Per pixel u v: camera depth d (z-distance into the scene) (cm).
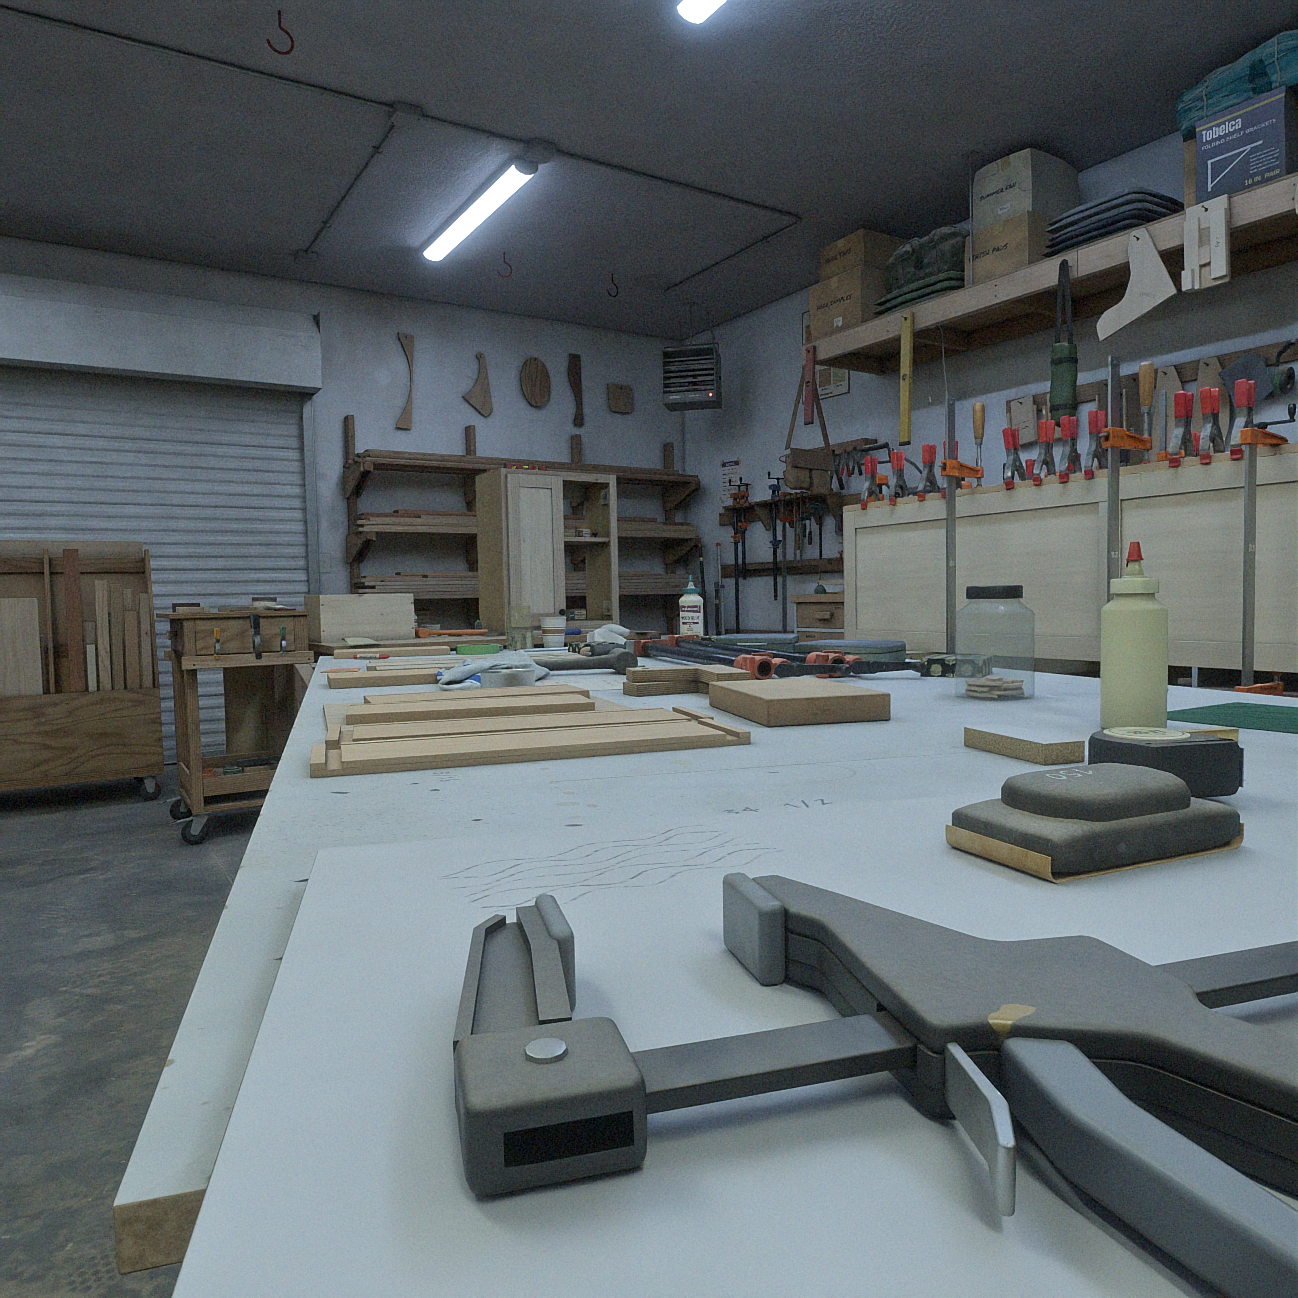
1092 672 399.6
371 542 540.8
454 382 601.5
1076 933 33.7
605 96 352.1
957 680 149.3
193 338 490.7
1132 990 23.0
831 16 304.7
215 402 522.9
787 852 45.2
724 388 655.6
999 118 373.2
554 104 357.1
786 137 386.8
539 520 427.1
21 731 387.3
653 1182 19.8
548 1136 19.3
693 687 138.5
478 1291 16.7
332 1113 22.8
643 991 29.6
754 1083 21.4
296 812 64.3
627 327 658.7
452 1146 21.3
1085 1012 21.9
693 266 538.6
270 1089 23.9
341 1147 21.3
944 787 68.3
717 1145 21.2
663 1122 22.1
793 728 99.9
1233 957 27.0
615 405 664.1
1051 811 41.7
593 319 638.0
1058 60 331.8
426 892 40.1
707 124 374.9
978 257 405.2
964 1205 18.8
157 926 252.7
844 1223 18.4
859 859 43.8
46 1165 143.8
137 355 476.8
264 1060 25.5
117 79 330.7
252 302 533.4
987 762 77.8
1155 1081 20.8
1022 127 380.7
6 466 469.8
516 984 25.7
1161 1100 20.7
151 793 416.9
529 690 128.7
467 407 607.0
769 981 29.6
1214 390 199.7
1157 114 370.7
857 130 381.8
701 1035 26.5
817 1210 18.8
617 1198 19.3
